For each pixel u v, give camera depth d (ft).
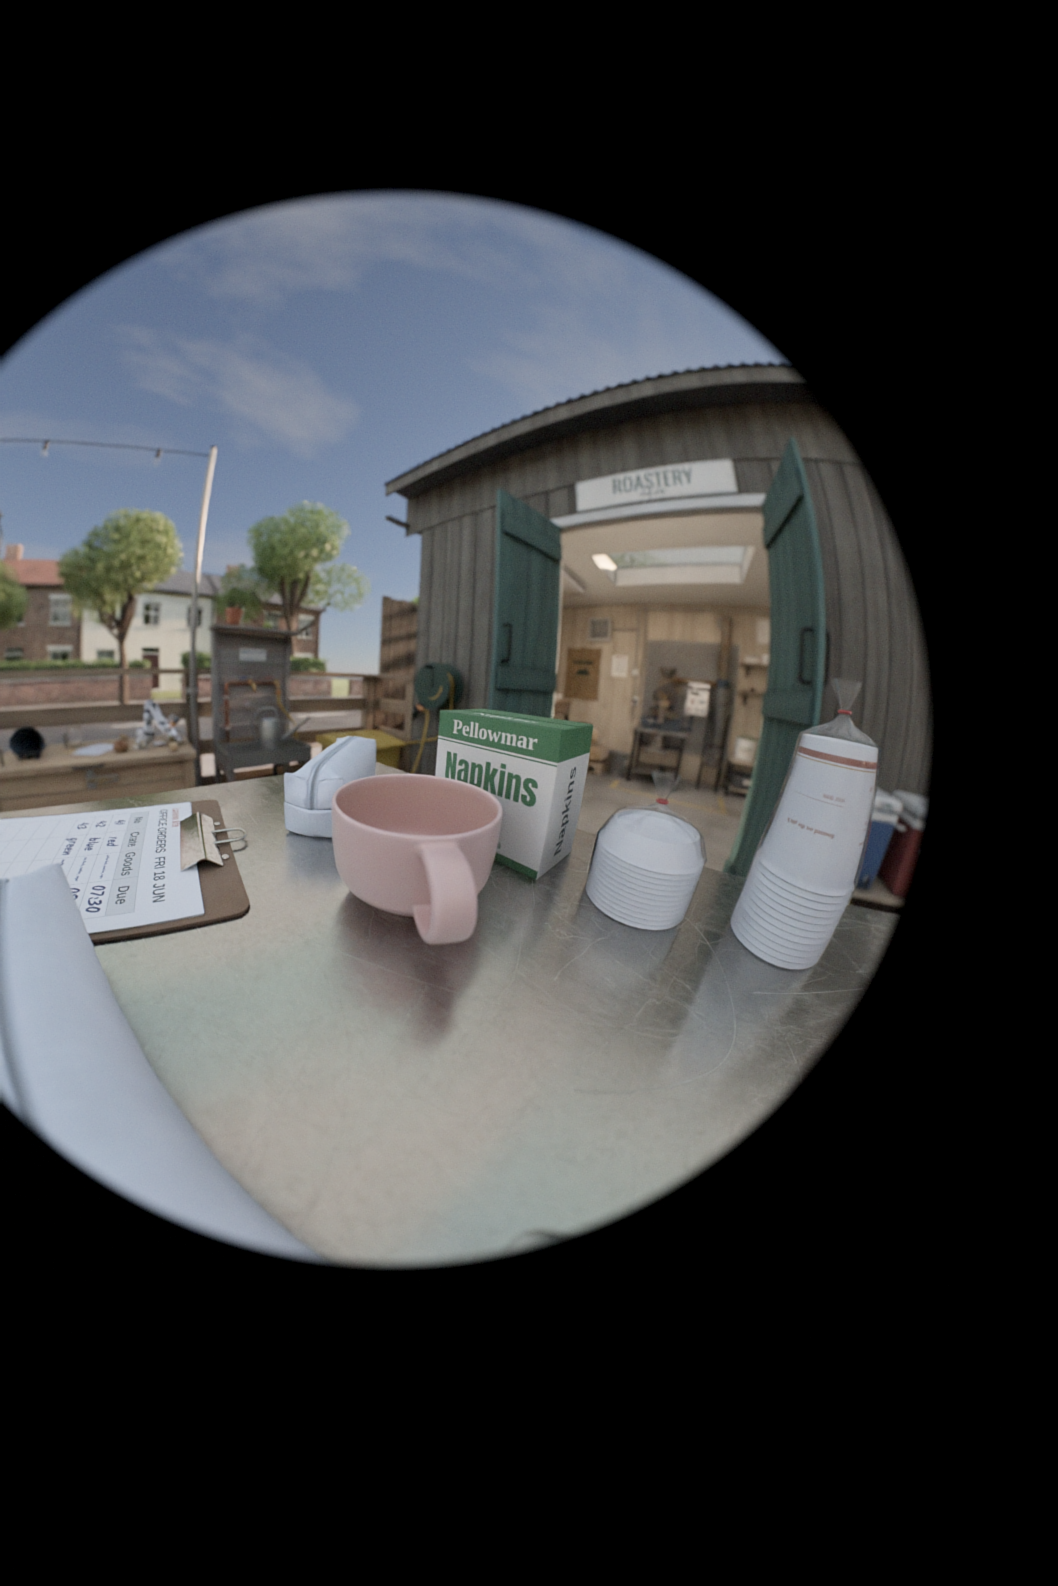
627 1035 0.351
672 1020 0.352
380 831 0.576
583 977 0.490
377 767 1.922
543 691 5.983
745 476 3.033
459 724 1.026
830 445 1.621
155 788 4.952
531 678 5.609
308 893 0.748
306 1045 0.369
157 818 1.008
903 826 1.333
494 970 0.530
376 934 0.627
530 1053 0.355
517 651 5.391
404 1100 0.296
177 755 5.075
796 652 2.473
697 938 0.525
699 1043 0.292
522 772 0.856
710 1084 0.216
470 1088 0.310
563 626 15.074
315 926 0.636
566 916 0.671
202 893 0.678
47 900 0.305
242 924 0.612
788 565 2.468
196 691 6.698
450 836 0.567
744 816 3.663
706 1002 0.362
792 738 2.507
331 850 0.964
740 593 8.159
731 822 7.046
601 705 14.045
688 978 0.428
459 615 7.821
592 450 4.860
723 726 9.464
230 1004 0.418
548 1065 0.331
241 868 0.819
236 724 7.492
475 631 7.522
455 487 7.424
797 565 2.228
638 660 12.601
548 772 0.795
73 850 0.718
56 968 0.213
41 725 4.798
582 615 14.294
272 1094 0.286
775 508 2.426
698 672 10.741
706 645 10.377
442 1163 0.209
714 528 5.182
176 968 0.464
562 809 0.849
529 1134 0.234
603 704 13.970
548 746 0.792
